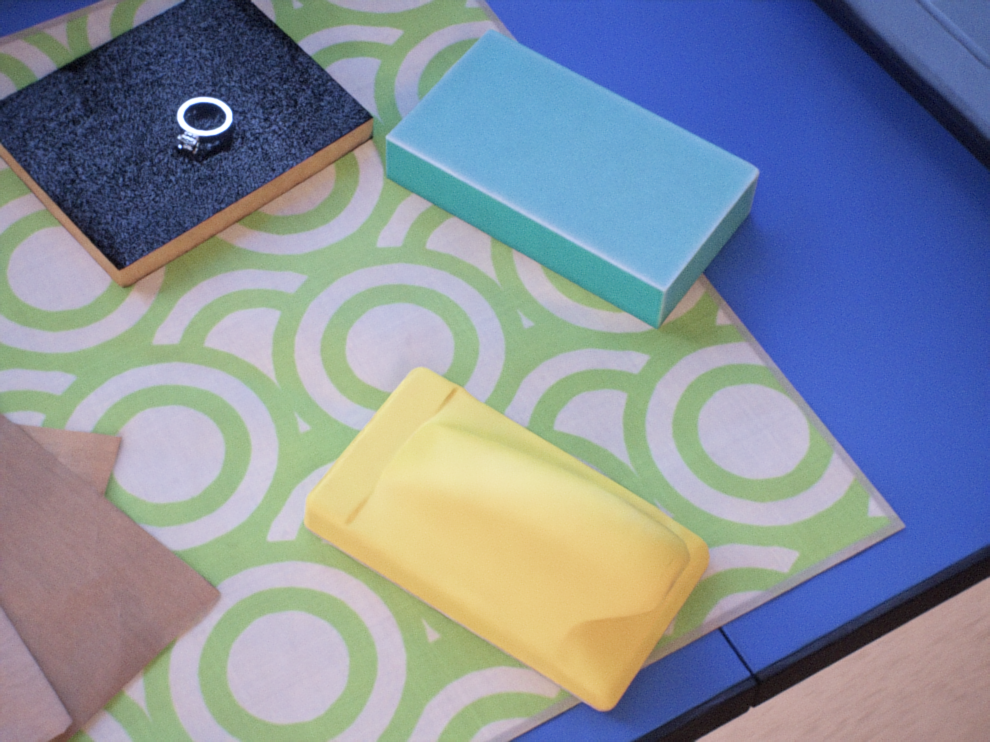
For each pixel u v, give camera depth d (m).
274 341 0.689
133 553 0.635
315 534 0.642
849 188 0.739
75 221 0.703
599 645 0.606
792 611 0.633
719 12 0.792
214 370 0.681
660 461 0.664
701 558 0.632
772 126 0.757
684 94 0.765
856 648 0.645
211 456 0.660
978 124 0.686
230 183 0.716
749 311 0.704
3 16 0.780
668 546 0.589
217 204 0.710
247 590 0.631
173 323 0.692
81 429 0.665
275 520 0.646
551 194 0.700
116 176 0.716
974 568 0.647
